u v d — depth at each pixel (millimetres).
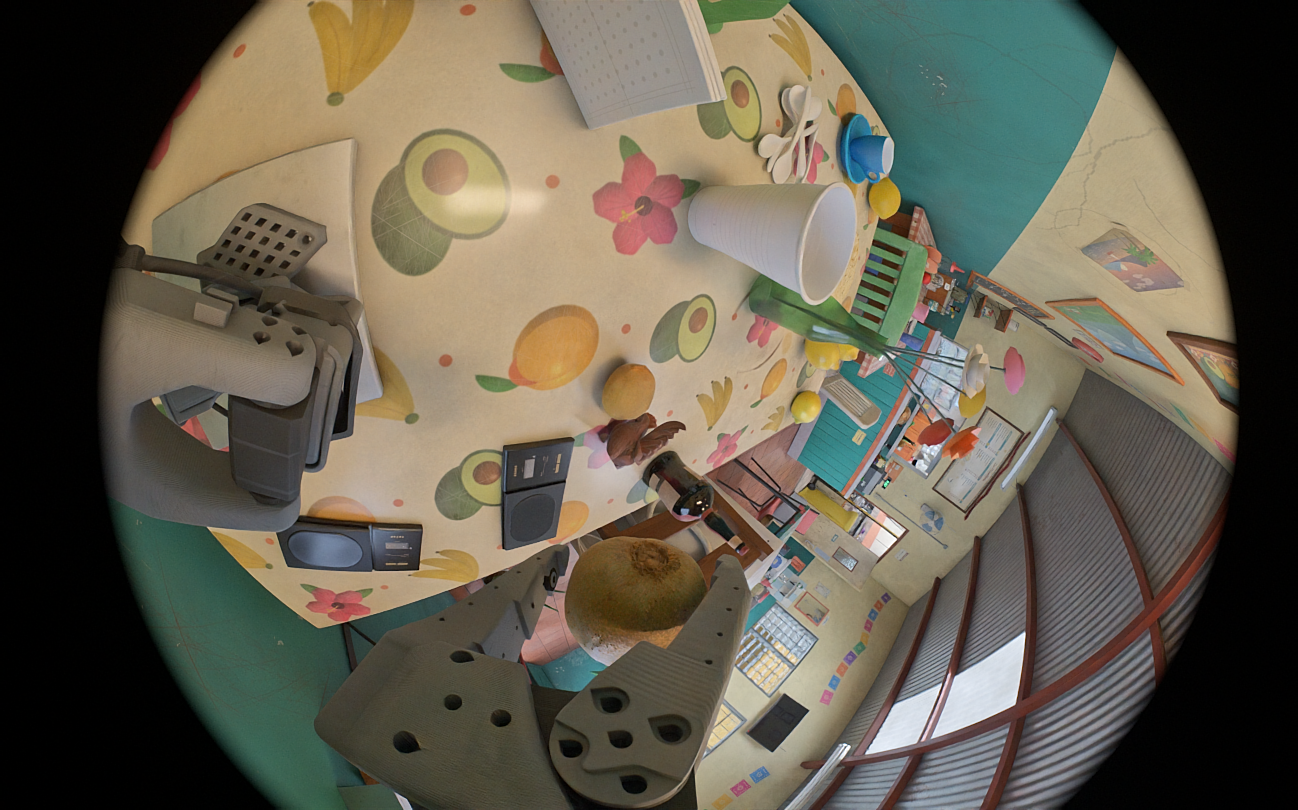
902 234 895
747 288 362
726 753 2024
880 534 7312
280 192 56
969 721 737
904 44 150
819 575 4345
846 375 2915
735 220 214
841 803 877
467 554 282
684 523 802
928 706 1327
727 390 450
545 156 159
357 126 74
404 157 105
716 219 230
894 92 267
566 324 240
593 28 87
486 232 165
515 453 258
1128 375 506
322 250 92
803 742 2076
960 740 603
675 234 259
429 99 93
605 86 122
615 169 193
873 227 528
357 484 170
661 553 92
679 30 72
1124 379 613
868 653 3100
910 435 9104
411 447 195
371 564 190
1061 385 1832
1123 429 699
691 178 235
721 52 170
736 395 476
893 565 3985
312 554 140
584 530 401
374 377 146
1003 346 2420
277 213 55
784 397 613
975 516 2906
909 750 881
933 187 572
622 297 260
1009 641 1026
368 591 204
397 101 81
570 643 2744
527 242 186
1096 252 210
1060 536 1148
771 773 1744
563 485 315
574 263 217
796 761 1857
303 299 57
